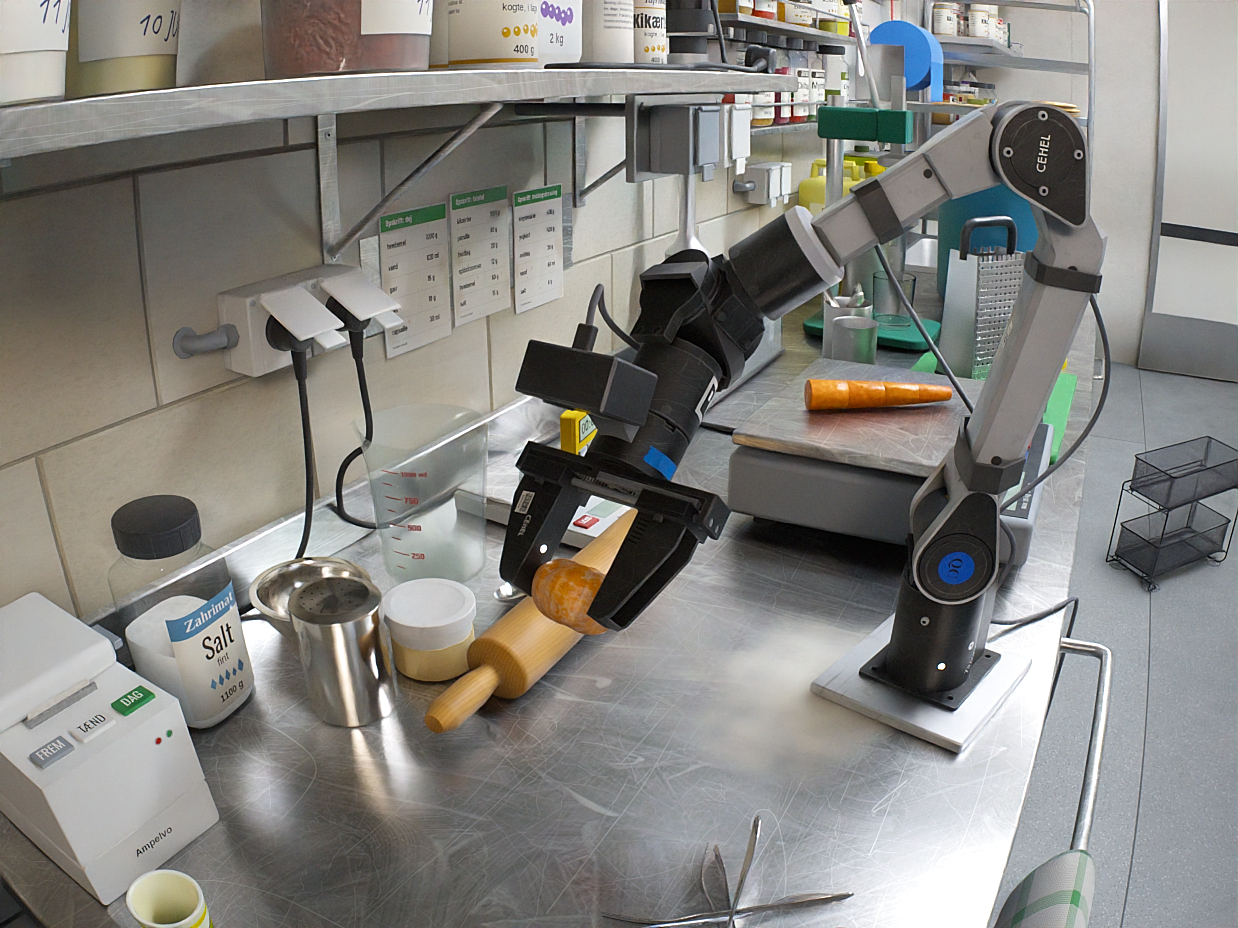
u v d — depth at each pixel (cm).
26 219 57.7
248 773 56.5
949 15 307.6
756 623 78.2
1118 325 440.9
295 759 58.7
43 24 34.4
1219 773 151.6
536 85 66.1
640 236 143.6
